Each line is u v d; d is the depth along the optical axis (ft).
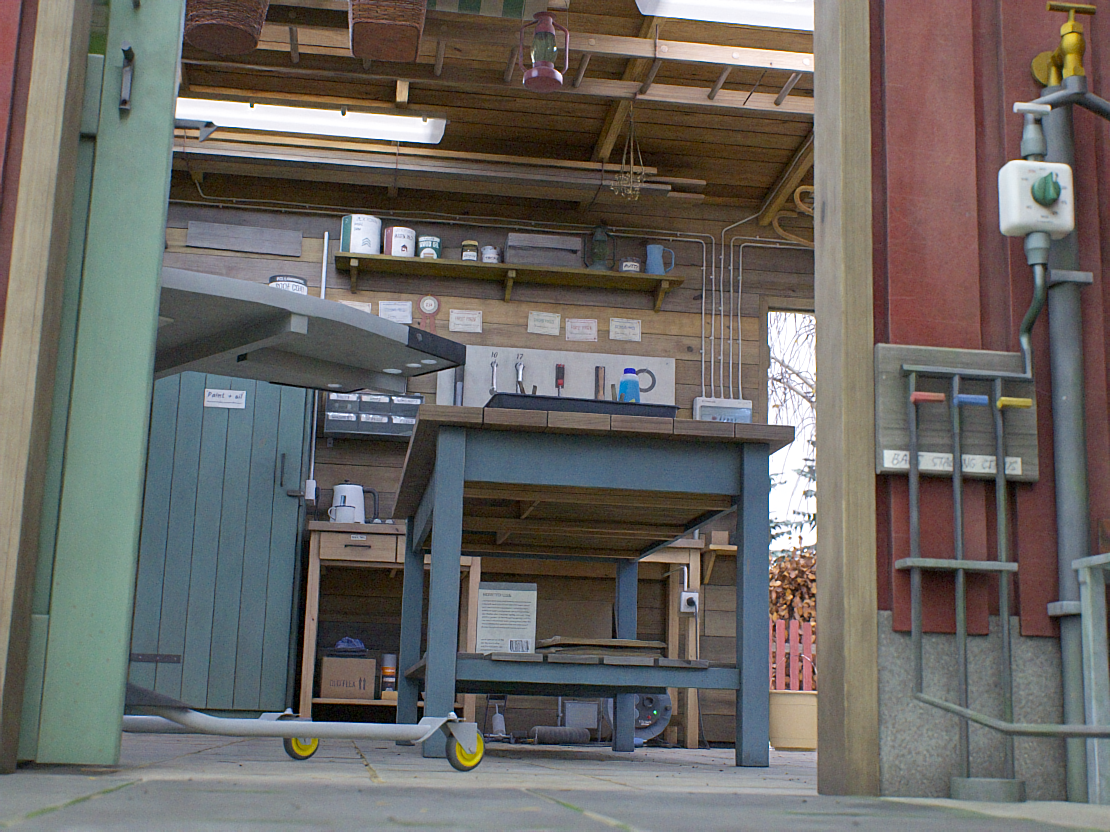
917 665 6.295
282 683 20.417
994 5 7.189
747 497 11.813
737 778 8.512
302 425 21.149
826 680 6.608
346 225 22.597
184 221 22.827
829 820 4.455
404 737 8.028
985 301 6.877
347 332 8.323
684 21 18.714
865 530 6.512
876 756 6.323
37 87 6.380
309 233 23.067
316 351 8.777
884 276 6.816
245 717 20.323
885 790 6.323
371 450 22.543
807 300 24.005
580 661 11.387
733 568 22.971
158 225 6.790
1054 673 6.529
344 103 21.022
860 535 6.504
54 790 4.782
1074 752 6.332
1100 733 5.027
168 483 20.728
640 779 7.906
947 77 7.004
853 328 6.689
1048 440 6.719
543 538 15.676
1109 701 6.261
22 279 6.211
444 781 6.852
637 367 23.302
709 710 22.489
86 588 6.434
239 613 20.595
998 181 7.007
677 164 22.700
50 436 6.574
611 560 17.076
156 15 6.984
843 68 6.936
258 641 20.481
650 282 23.202
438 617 11.288
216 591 20.534
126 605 6.444
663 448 11.873
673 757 14.365
